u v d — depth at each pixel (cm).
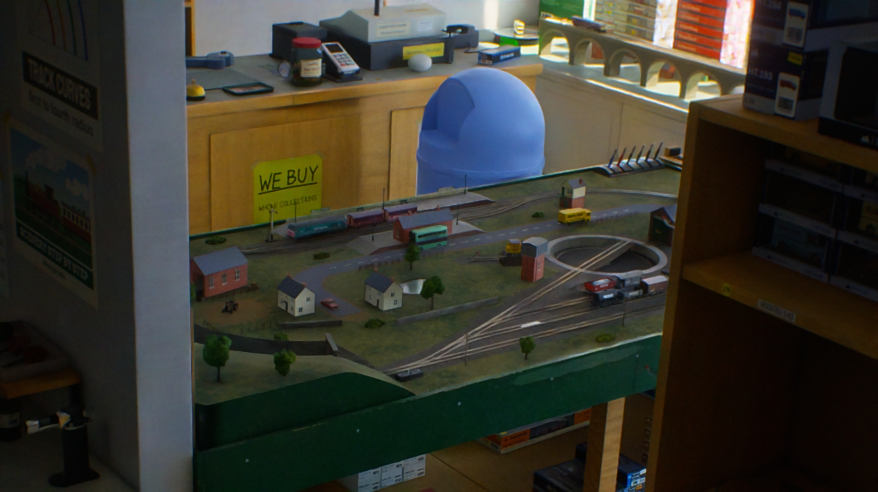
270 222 446.7
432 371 355.0
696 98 717.0
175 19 273.0
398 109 598.6
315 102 570.7
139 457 302.1
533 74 628.5
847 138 179.3
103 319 301.8
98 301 301.5
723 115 191.5
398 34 610.3
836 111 179.7
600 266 428.0
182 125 281.4
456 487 441.3
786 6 185.0
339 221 439.9
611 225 461.6
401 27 609.9
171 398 301.5
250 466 317.5
